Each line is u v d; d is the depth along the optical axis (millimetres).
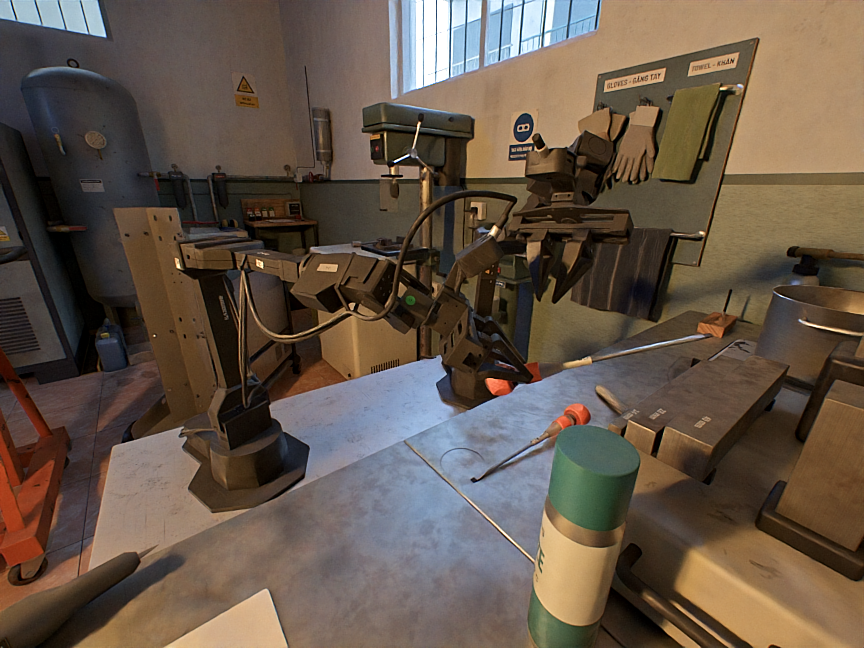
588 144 487
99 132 2500
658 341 985
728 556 290
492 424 636
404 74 2332
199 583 379
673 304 1316
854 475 264
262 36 3404
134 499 666
